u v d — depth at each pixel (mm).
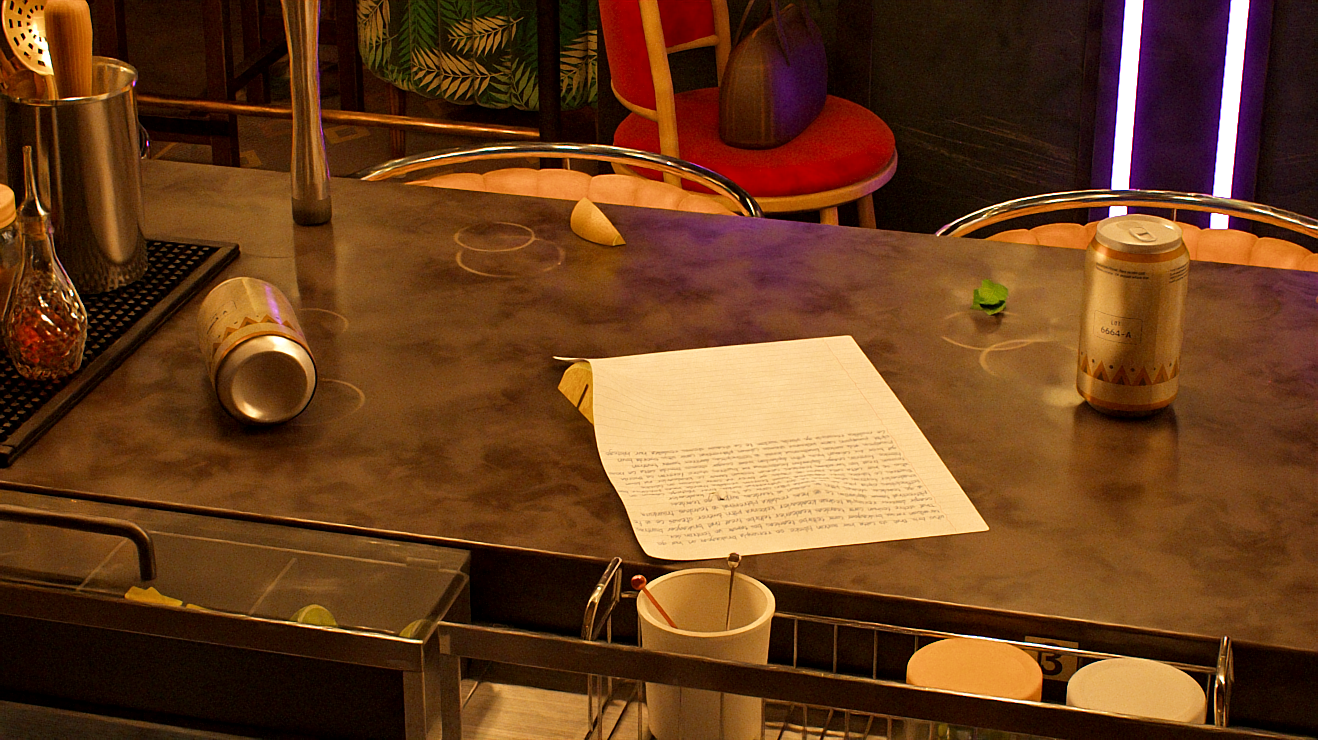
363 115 4634
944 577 1533
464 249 1996
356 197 2097
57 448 1684
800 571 1539
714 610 1521
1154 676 1453
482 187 2513
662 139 3932
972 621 1503
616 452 1674
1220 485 1641
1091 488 1637
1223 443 1695
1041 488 1636
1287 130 4184
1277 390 1769
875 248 2000
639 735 1479
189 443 1691
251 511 1606
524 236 2021
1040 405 1746
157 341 1838
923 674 1454
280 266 1965
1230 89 4118
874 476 1649
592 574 1556
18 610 1520
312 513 1604
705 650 1454
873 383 1776
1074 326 1866
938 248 2000
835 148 4016
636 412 1715
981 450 1685
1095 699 1431
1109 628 1483
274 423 1706
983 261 1977
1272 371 1797
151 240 1989
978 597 1511
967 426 1717
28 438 1681
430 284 1933
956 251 1995
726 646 1455
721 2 4255
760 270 1960
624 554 1557
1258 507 1614
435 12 4946
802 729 1451
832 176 3960
